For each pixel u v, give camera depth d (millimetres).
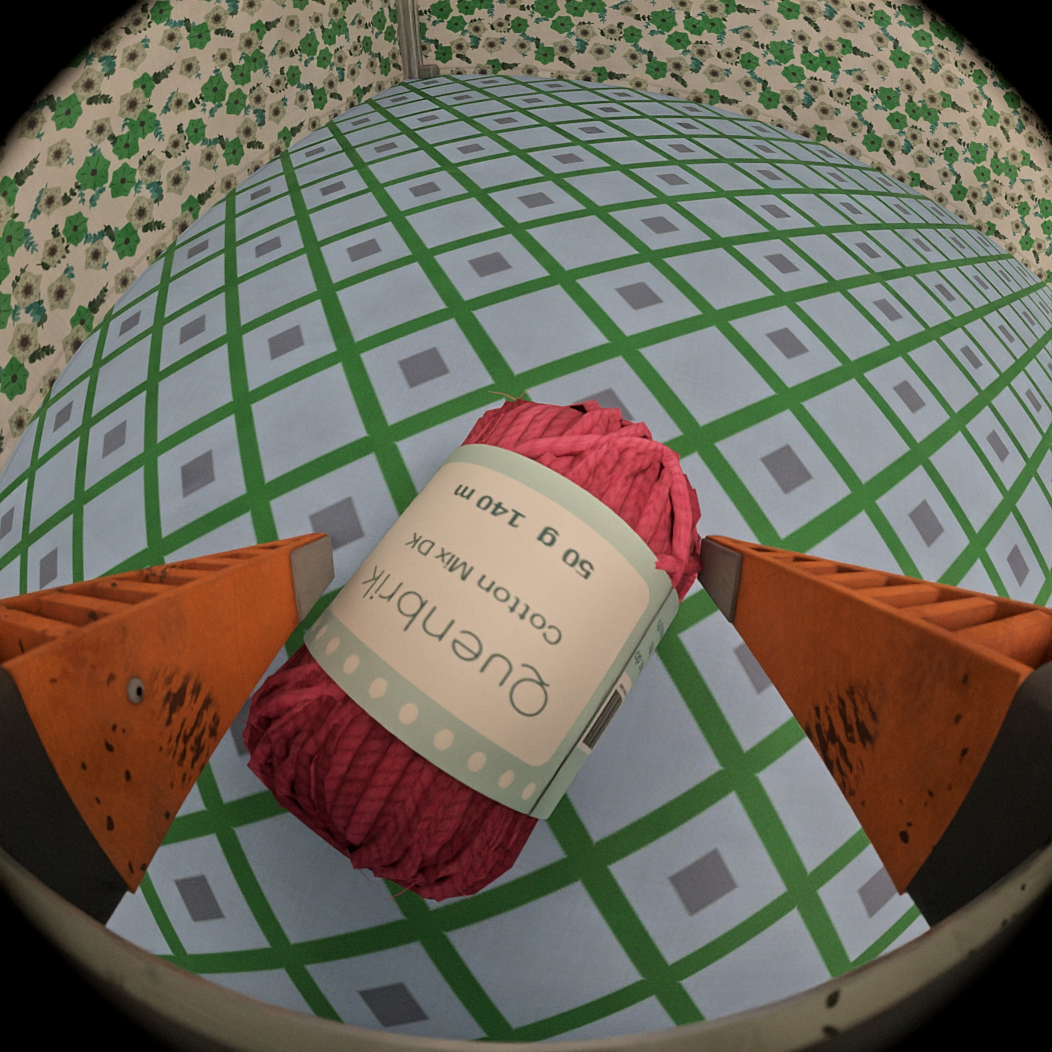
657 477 103
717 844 121
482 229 246
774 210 273
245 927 103
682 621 153
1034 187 231
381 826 71
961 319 238
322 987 96
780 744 134
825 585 60
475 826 75
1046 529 166
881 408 194
